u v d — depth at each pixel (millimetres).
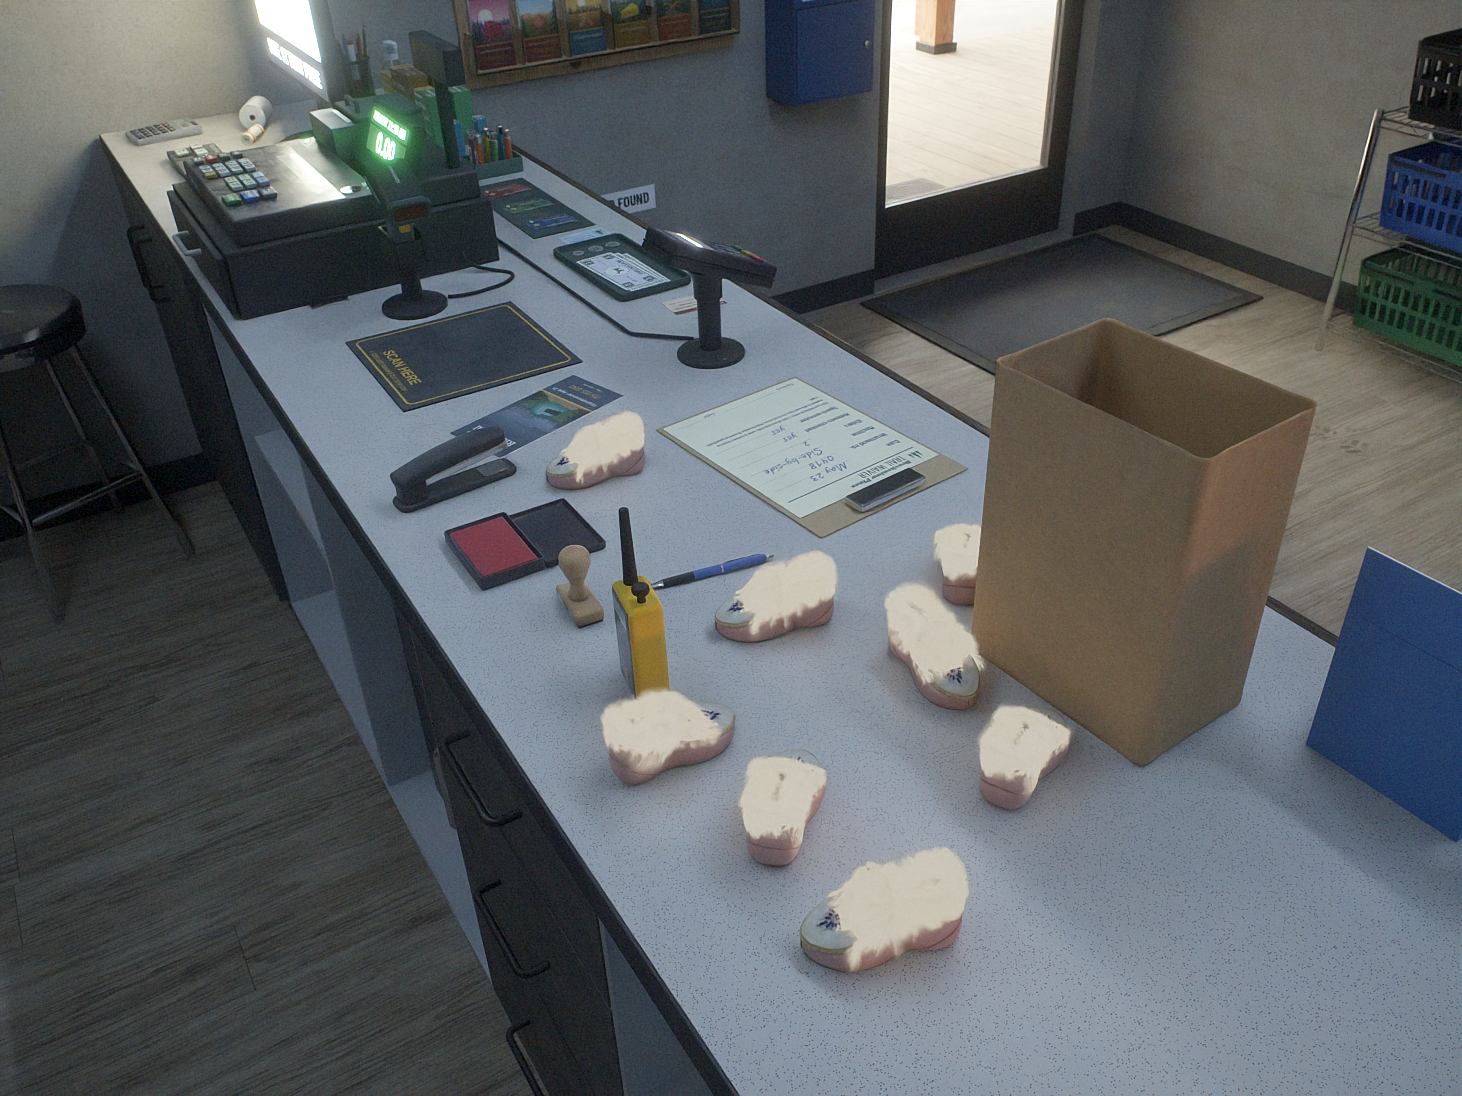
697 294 1667
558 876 1164
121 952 2038
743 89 3593
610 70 3352
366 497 1441
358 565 1928
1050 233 4628
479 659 1186
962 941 900
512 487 1449
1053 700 1100
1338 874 940
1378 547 2886
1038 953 889
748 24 3504
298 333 1835
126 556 3016
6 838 2257
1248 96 4043
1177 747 1059
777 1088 809
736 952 898
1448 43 3288
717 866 965
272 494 2494
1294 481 964
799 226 3928
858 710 1110
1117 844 971
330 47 2334
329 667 2451
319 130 2134
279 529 2538
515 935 1488
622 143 3472
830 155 3863
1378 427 3353
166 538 3077
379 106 2024
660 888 949
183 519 3149
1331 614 2683
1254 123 4056
